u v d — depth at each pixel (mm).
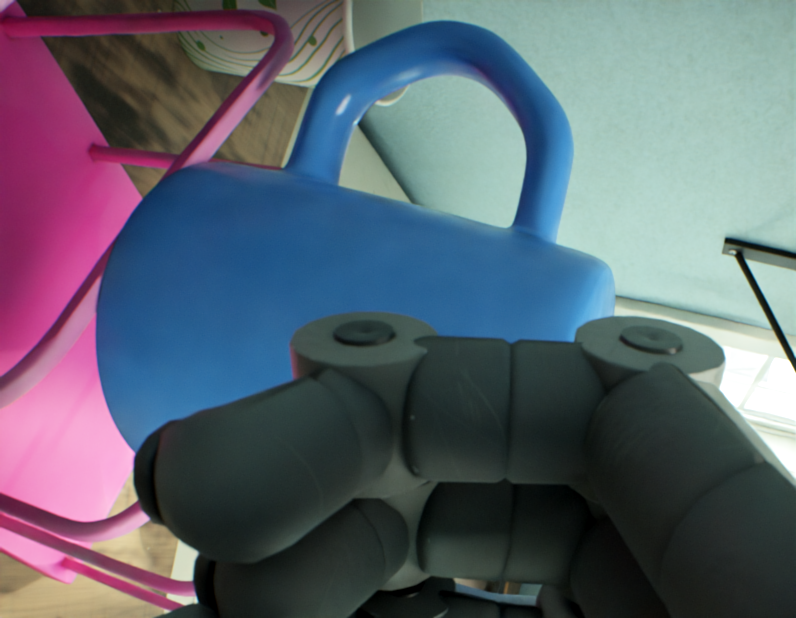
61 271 260
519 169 574
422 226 145
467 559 83
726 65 377
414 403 65
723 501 50
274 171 160
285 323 137
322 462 57
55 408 278
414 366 64
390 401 65
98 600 354
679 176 522
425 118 520
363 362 62
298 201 145
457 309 136
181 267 137
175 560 444
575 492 83
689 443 55
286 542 58
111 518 182
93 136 253
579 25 373
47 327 261
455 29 157
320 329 67
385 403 65
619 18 359
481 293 137
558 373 66
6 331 242
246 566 66
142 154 249
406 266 138
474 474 71
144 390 146
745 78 384
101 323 140
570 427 67
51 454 282
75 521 182
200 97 323
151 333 139
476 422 66
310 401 58
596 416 66
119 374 144
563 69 421
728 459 52
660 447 57
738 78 386
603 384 67
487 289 137
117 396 148
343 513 73
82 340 282
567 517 82
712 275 697
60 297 263
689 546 51
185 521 52
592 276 144
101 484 318
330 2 261
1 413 250
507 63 156
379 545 75
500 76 157
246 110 167
